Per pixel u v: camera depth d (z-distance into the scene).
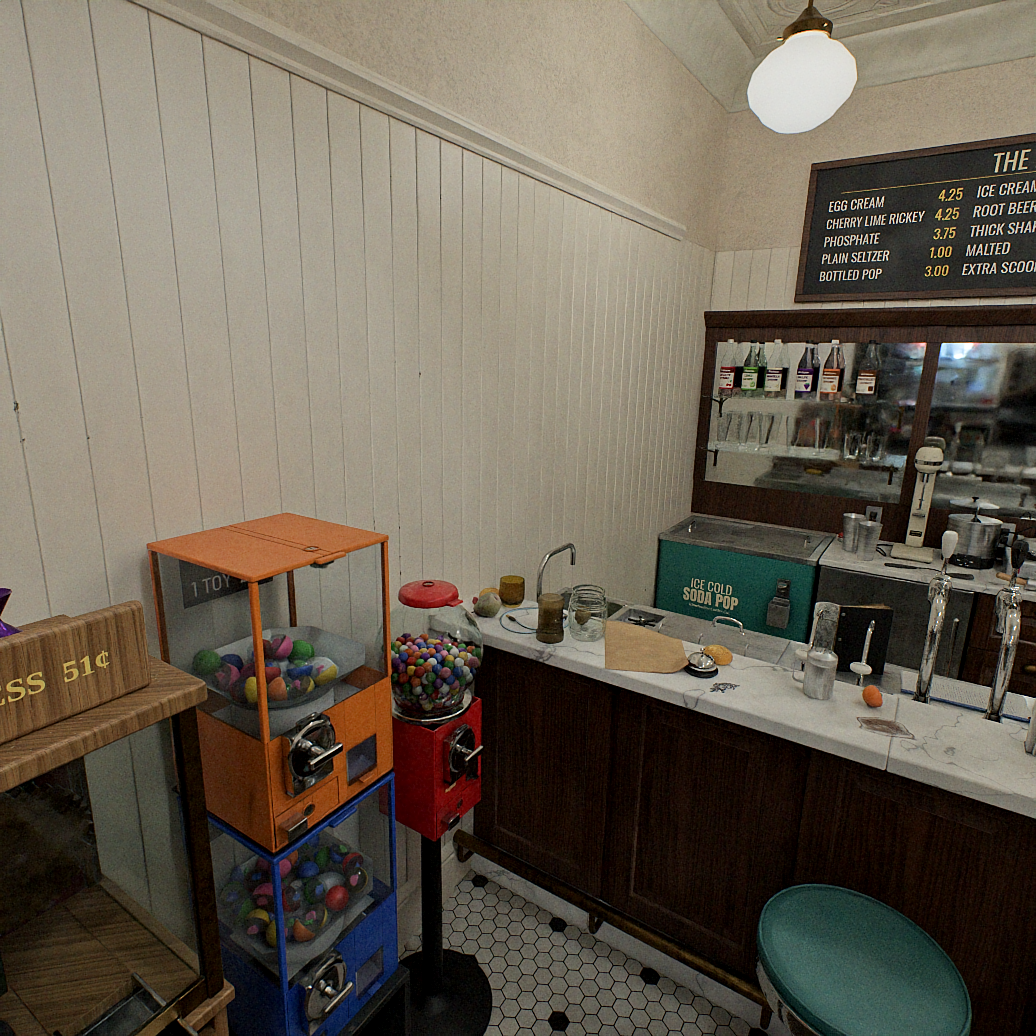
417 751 1.579
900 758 1.308
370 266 1.567
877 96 3.062
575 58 2.158
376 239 1.570
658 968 2.012
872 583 2.967
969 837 1.458
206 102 1.192
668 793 1.860
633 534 3.223
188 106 1.167
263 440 1.394
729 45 2.964
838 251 3.242
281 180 1.338
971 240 2.956
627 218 2.642
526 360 2.190
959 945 1.514
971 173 2.912
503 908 2.230
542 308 2.223
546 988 1.957
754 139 3.371
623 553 3.154
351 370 1.566
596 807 2.010
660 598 3.568
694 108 3.035
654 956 2.011
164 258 1.170
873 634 1.966
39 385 1.042
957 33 2.816
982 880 1.462
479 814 2.300
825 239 3.262
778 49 1.916
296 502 1.491
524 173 2.011
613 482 2.930
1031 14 2.669
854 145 3.145
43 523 1.076
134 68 1.088
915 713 1.472
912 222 3.059
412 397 1.756
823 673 1.502
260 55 1.253
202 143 1.196
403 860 2.045
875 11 2.752
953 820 1.469
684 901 1.902
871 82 3.052
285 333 1.399
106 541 1.162
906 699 1.532
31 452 1.047
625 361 2.839
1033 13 2.664
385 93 1.500
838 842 1.626
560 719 2.022
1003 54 2.795
